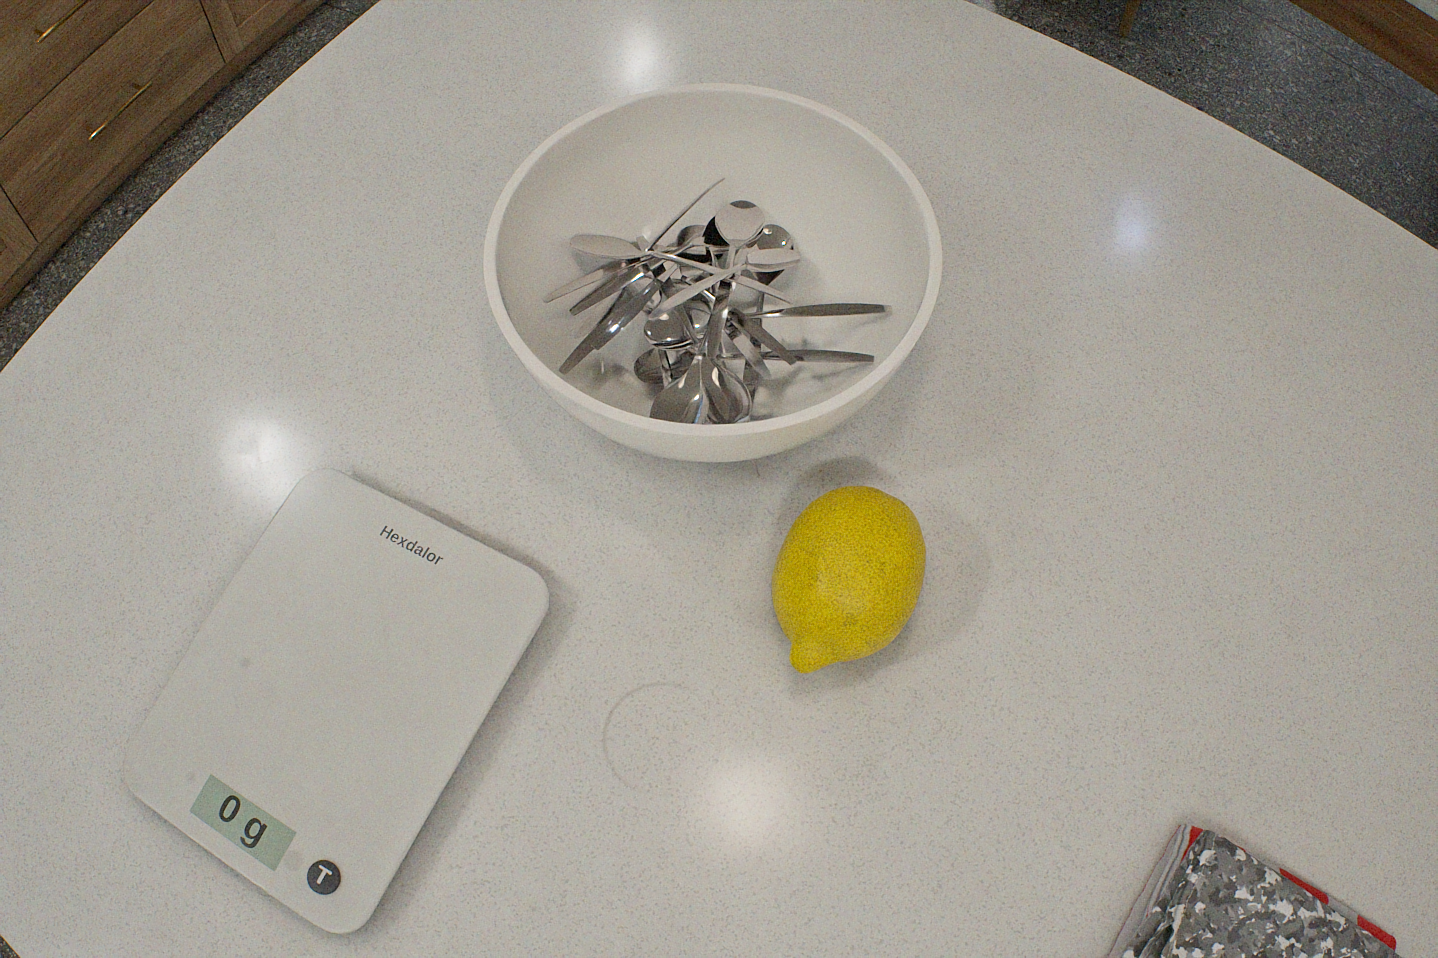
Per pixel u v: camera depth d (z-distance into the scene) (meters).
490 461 0.626
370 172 0.729
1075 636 0.579
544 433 0.634
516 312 0.585
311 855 0.506
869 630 0.525
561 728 0.557
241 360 0.658
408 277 0.686
